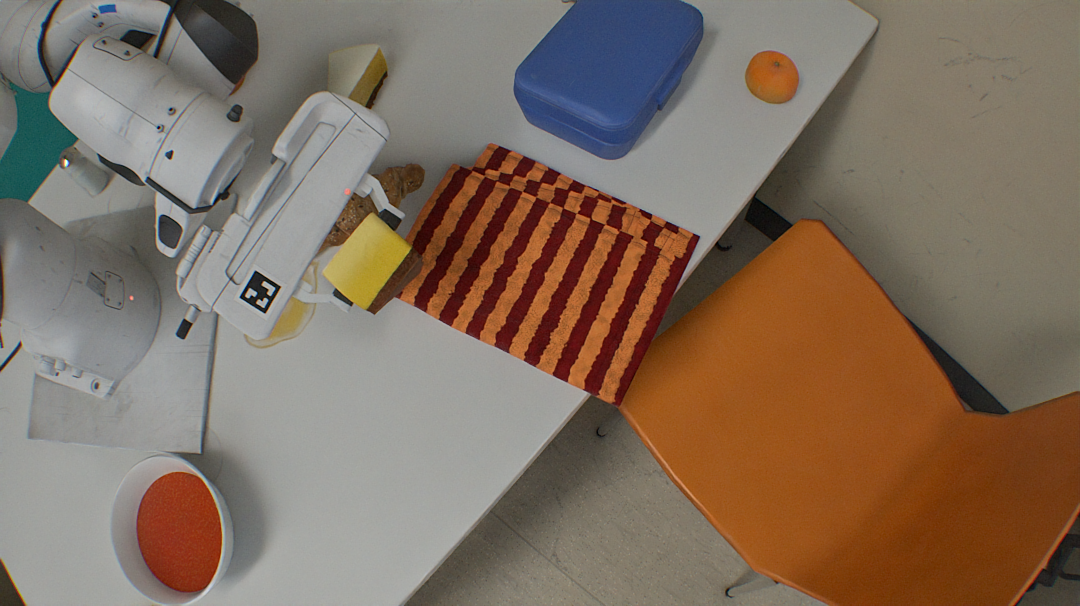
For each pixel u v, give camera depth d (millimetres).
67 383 599
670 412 840
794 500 793
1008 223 800
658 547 1210
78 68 352
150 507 539
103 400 599
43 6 446
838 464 803
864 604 601
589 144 630
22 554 554
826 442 814
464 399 584
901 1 666
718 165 642
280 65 733
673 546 1208
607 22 621
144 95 378
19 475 586
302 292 468
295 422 588
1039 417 601
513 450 567
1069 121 574
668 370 857
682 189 635
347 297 473
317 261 639
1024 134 657
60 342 515
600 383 568
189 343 612
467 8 736
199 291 428
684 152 649
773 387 845
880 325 855
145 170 398
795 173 1154
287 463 576
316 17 757
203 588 512
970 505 599
